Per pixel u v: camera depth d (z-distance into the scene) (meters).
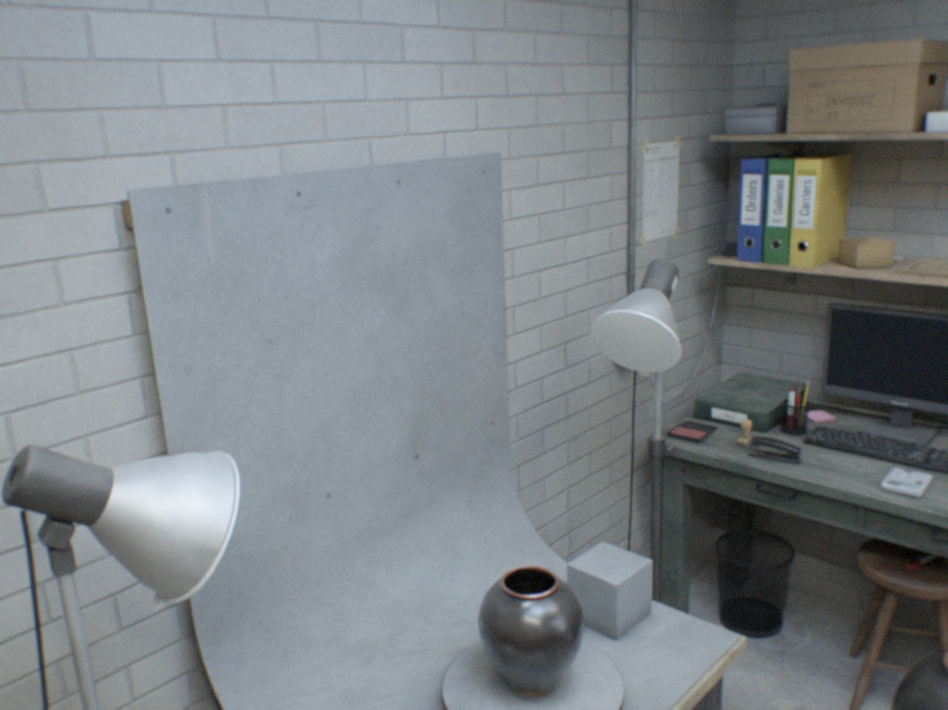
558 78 2.219
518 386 2.297
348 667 1.780
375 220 1.788
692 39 2.679
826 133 2.467
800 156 2.768
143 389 1.502
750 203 2.658
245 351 1.603
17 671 1.415
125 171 1.418
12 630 1.399
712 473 2.651
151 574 1.145
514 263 2.204
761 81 2.849
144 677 1.593
